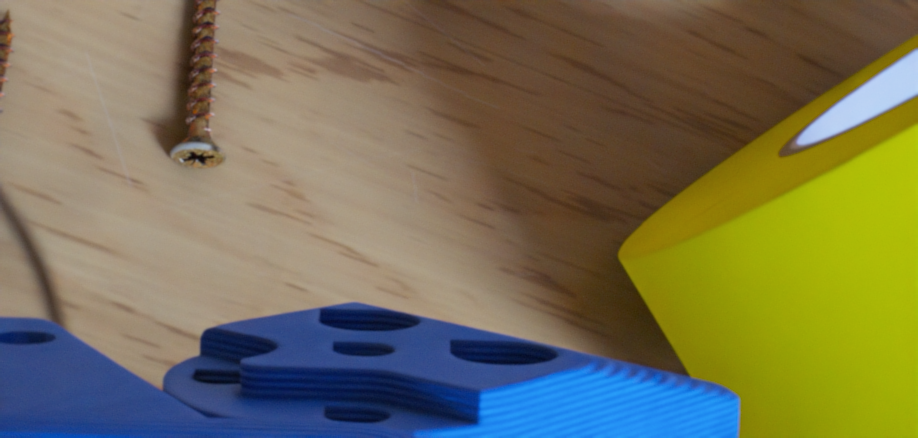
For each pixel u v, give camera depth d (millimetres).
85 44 346
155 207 343
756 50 403
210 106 352
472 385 115
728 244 303
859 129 311
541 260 371
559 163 378
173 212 344
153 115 348
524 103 378
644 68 391
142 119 347
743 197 315
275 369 118
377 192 361
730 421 130
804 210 292
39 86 341
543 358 124
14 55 340
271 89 358
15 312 329
